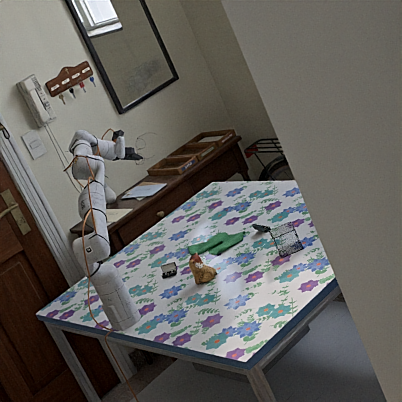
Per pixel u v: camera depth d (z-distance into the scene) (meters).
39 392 3.777
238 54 4.159
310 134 1.292
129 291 2.984
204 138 4.277
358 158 1.246
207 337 2.449
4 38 3.662
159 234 3.379
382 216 1.275
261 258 2.784
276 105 1.311
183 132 4.275
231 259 2.875
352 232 1.343
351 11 1.111
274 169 3.891
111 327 2.776
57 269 3.831
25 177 3.713
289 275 2.592
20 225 3.711
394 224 1.266
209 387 3.258
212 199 3.496
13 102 3.690
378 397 2.782
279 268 2.663
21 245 3.719
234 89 4.320
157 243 3.297
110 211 3.827
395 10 1.061
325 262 2.572
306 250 2.701
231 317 2.499
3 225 3.665
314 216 1.389
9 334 3.691
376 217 1.286
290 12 1.188
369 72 1.144
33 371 3.764
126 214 3.708
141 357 4.106
